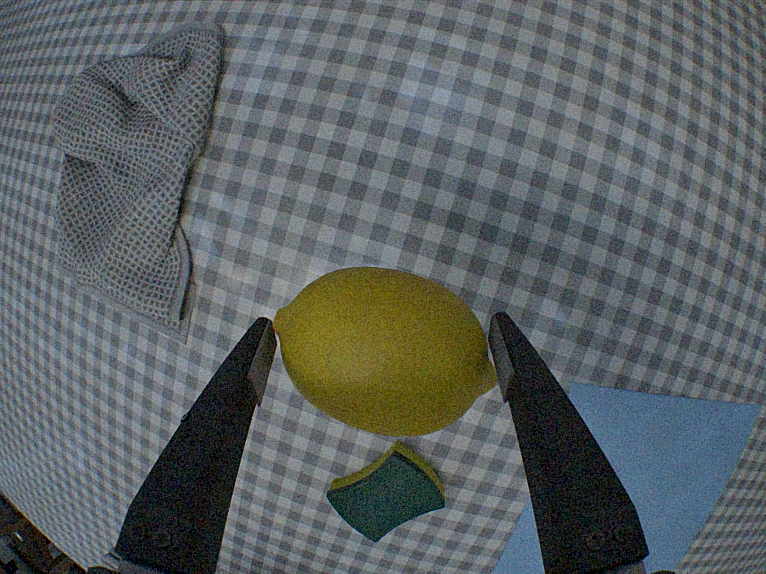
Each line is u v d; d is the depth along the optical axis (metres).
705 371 0.296
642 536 0.058
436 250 0.318
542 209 0.303
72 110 0.301
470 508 0.340
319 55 0.310
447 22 0.293
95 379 0.383
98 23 0.334
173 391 0.366
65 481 0.425
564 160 0.296
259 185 0.330
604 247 0.299
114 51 0.335
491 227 0.310
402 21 0.298
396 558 0.358
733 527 0.304
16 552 1.038
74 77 0.345
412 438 0.339
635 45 0.271
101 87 0.306
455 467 0.337
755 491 0.295
